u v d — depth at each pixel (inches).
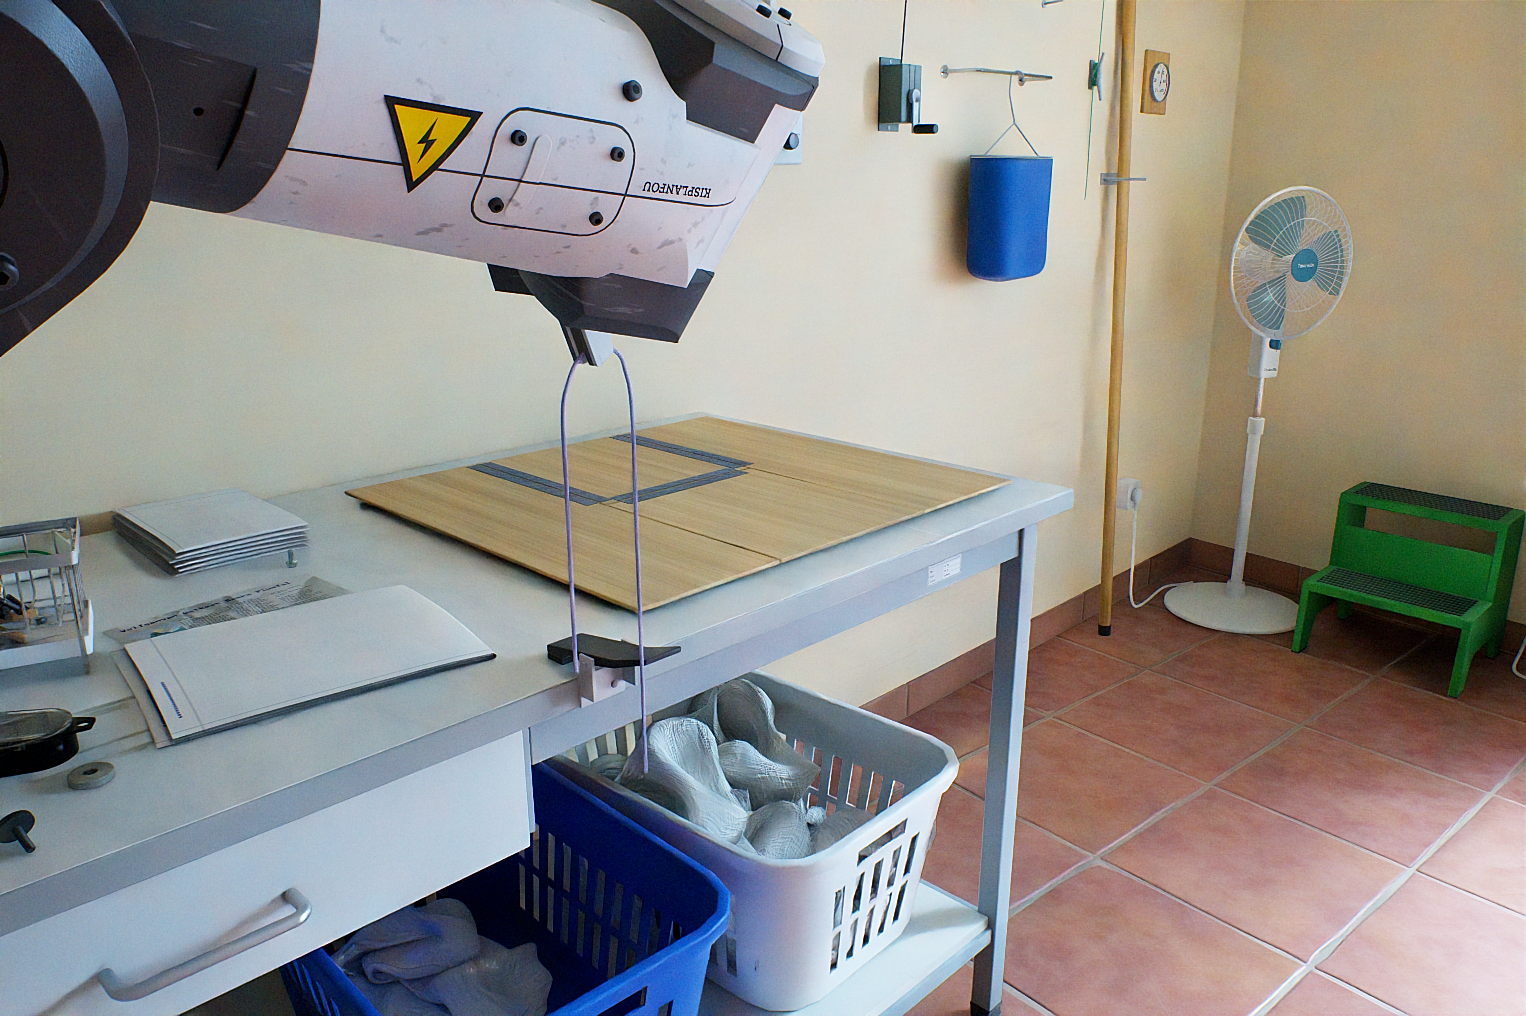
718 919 49.59
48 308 9.10
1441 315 120.81
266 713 34.54
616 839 57.48
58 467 52.15
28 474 51.30
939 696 111.38
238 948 29.94
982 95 97.60
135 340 53.47
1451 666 118.17
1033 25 101.01
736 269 80.82
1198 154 129.44
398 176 11.89
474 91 11.91
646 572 45.89
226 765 31.92
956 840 88.05
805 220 84.89
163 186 10.85
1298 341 133.44
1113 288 117.48
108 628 41.58
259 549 49.14
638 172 13.86
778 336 85.30
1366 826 89.26
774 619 44.21
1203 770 98.07
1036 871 84.03
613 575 45.56
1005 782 63.64
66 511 52.77
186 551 47.15
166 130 10.25
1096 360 121.47
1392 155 121.57
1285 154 130.47
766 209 81.76
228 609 43.34
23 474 51.15
